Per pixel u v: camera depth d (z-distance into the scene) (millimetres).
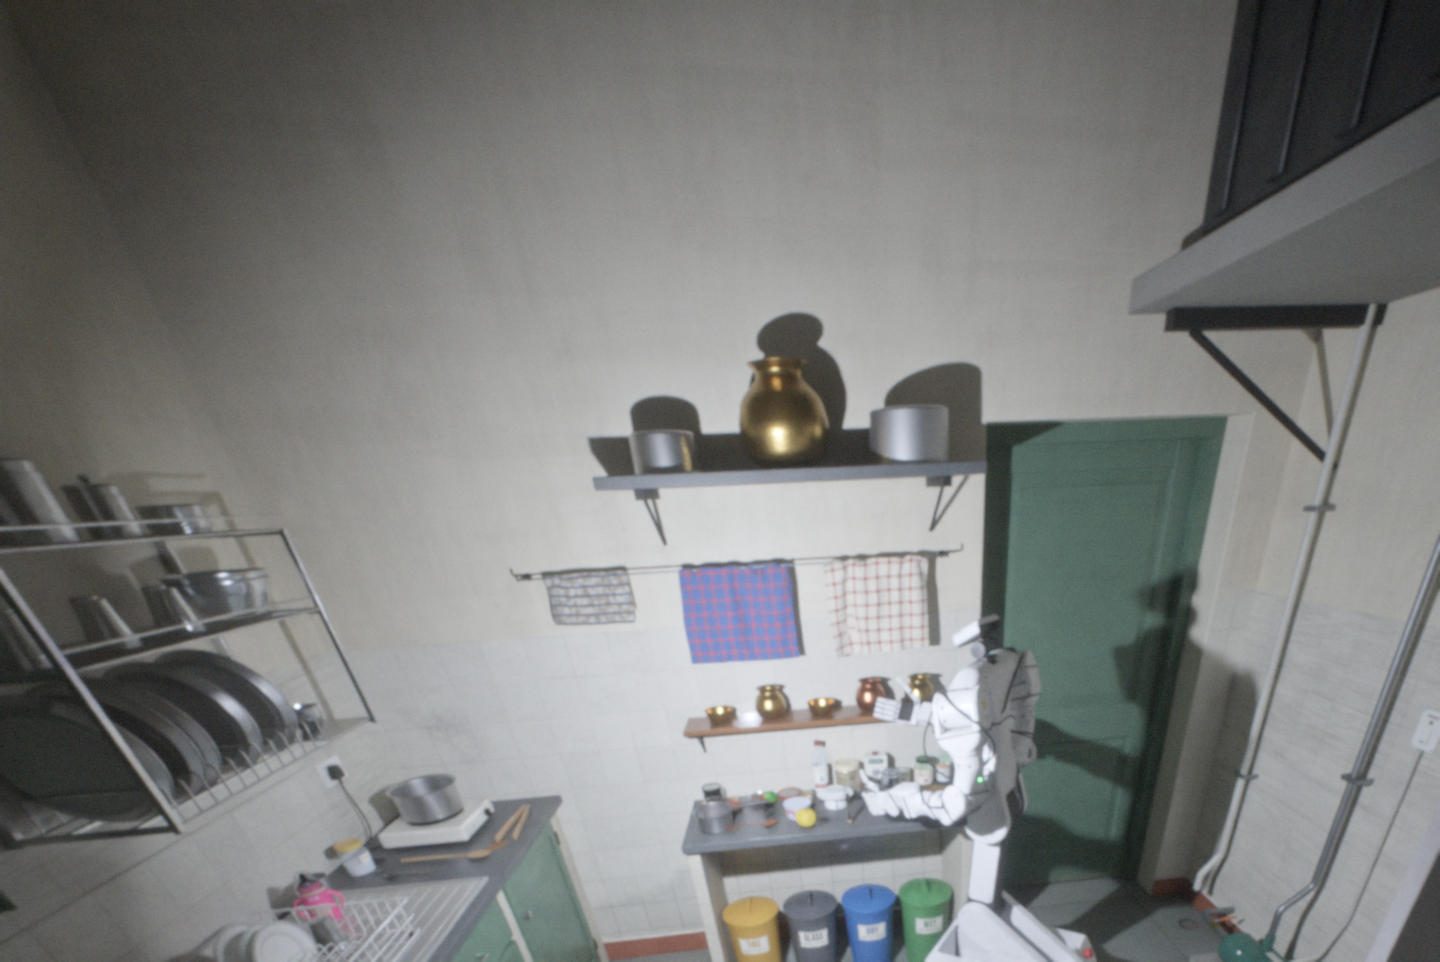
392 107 1686
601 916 3061
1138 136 1919
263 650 2045
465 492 2134
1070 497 2603
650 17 1670
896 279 2010
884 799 2250
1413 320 1914
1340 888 2426
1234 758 2948
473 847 2328
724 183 1846
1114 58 1828
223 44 1596
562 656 2439
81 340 1605
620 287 1929
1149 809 3380
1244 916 3005
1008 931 2342
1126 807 3425
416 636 2334
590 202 1828
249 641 1997
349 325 1888
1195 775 3127
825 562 2310
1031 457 2508
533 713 2532
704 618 2342
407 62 1651
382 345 1920
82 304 1617
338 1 1587
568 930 2711
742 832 2529
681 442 1956
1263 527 2562
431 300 1885
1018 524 2628
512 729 2553
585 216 1841
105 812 1392
